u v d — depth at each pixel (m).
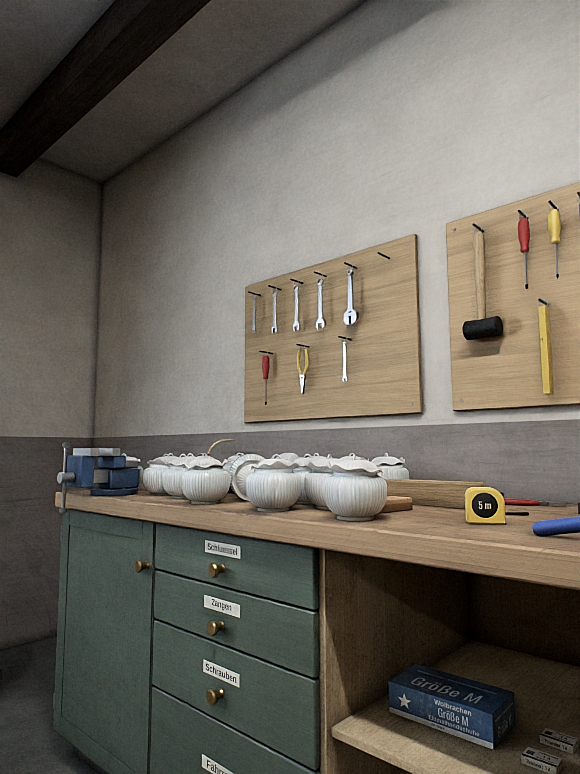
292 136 2.220
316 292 2.031
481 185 1.631
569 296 1.415
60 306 3.107
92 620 1.640
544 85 1.525
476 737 0.987
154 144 2.939
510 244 1.534
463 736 1.003
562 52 1.498
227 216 2.474
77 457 1.632
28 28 2.129
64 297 3.129
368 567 1.183
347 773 1.075
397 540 0.912
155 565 1.436
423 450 1.690
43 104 2.411
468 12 1.709
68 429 3.085
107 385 3.119
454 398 1.614
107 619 1.581
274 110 2.310
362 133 1.966
